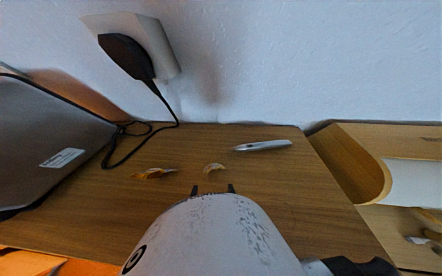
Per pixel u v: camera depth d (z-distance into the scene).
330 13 0.097
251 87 0.180
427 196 0.151
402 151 0.167
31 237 0.130
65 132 0.169
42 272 0.499
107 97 0.233
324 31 0.109
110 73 0.175
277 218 0.135
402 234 0.184
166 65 0.125
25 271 0.496
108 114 0.304
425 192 0.150
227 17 0.104
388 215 0.203
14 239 0.129
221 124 0.290
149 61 0.118
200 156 0.212
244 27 0.110
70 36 0.130
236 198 0.056
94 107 0.275
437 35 0.105
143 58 0.107
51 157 0.157
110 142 0.252
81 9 0.107
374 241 0.117
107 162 0.209
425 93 0.166
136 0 0.098
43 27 0.123
